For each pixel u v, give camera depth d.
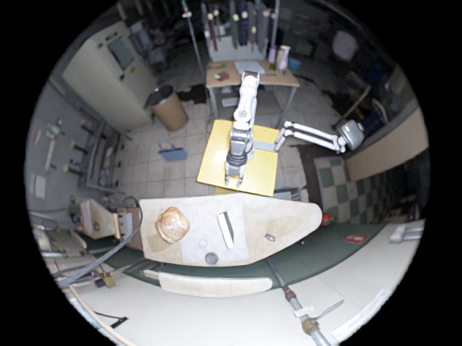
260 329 0.168
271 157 0.706
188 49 2.885
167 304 0.300
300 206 0.602
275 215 0.603
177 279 0.392
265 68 0.948
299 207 0.601
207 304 0.344
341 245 0.583
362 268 0.224
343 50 0.870
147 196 1.618
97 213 0.659
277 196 0.922
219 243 0.584
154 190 1.634
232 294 0.363
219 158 0.725
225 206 0.632
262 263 0.743
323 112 1.813
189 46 2.996
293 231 0.571
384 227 0.366
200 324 0.208
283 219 0.592
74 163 0.825
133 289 0.329
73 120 0.763
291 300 0.254
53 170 0.452
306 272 0.469
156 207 0.652
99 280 0.189
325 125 1.736
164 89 1.300
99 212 0.662
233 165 0.381
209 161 0.724
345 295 0.150
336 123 1.582
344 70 2.464
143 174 1.712
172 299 0.348
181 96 2.090
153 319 0.173
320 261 0.521
